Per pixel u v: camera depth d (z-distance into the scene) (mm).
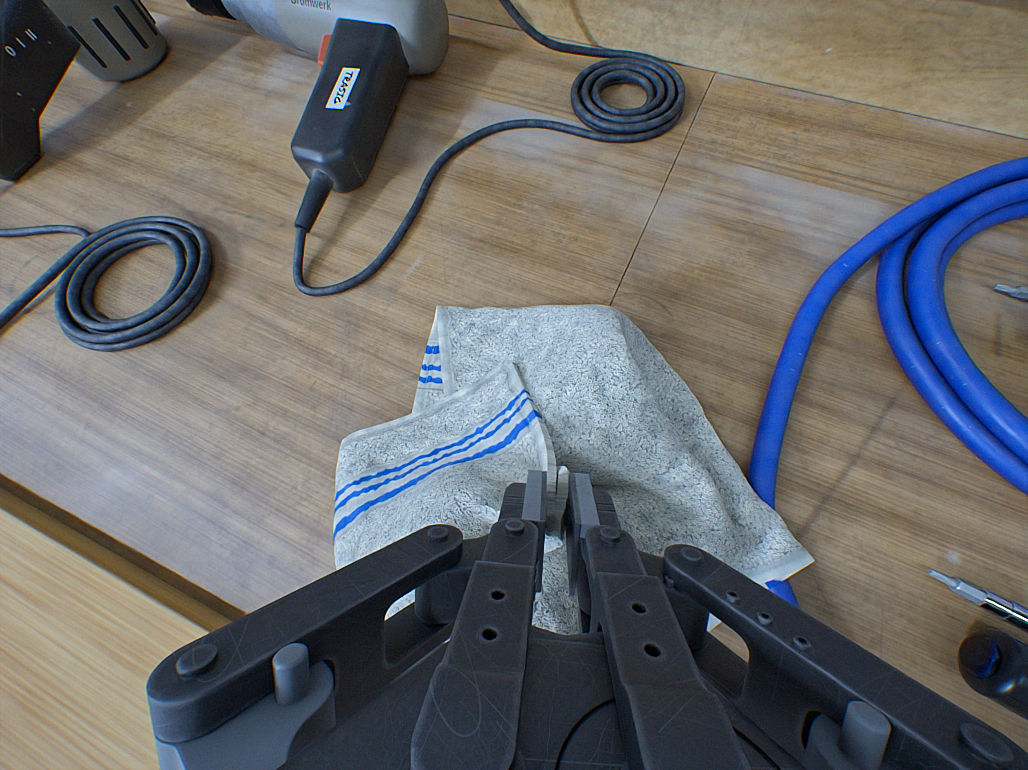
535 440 185
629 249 296
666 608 74
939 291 255
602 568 92
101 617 201
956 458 230
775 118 338
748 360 258
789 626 78
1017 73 288
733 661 93
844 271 261
